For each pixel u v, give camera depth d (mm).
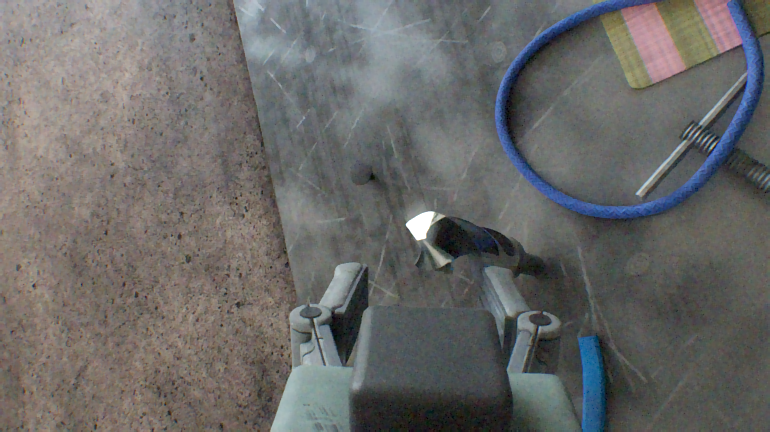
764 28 333
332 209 461
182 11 1951
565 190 376
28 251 2174
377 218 440
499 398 114
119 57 2081
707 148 325
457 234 256
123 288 1890
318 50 492
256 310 1613
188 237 1781
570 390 356
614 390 345
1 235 2277
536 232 381
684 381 328
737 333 319
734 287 323
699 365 326
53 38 2305
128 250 1905
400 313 143
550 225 377
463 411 115
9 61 2440
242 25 540
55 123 2212
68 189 2111
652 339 339
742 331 318
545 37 390
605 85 373
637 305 345
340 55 480
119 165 1992
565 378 359
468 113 417
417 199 426
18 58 2410
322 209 466
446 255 242
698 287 332
